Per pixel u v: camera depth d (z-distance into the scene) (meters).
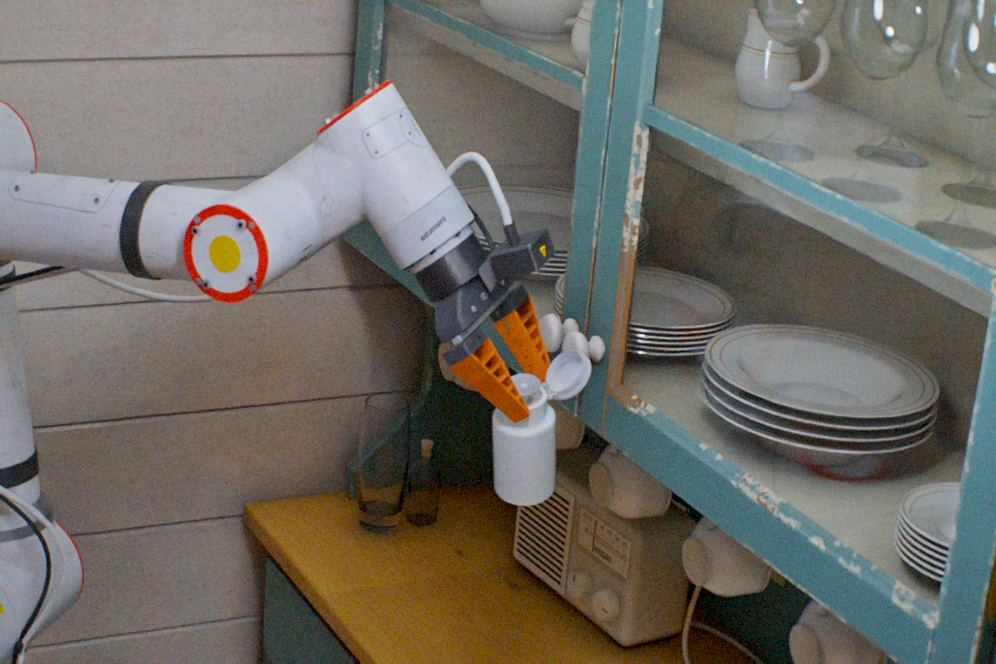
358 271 2.341
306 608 2.219
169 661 2.384
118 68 2.108
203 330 2.263
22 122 1.850
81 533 2.267
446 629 2.094
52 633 2.289
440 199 1.606
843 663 1.617
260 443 2.350
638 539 2.035
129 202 1.576
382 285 2.369
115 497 2.274
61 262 1.617
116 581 2.311
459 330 1.599
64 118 2.095
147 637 2.357
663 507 1.933
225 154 2.206
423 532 2.323
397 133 1.597
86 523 2.266
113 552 2.296
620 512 1.933
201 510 2.338
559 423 2.060
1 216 1.611
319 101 2.243
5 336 1.842
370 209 1.615
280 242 1.552
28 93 2.065
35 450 1.908
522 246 1.583
